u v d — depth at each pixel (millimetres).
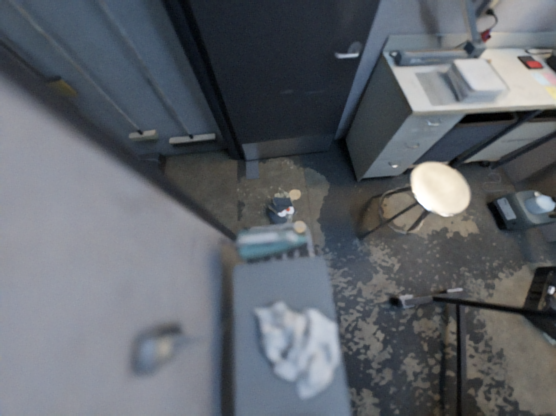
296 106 1387
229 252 1109
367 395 1239
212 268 823
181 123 1551
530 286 1464
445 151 1528
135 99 1362
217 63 1031
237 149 1831
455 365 1288
